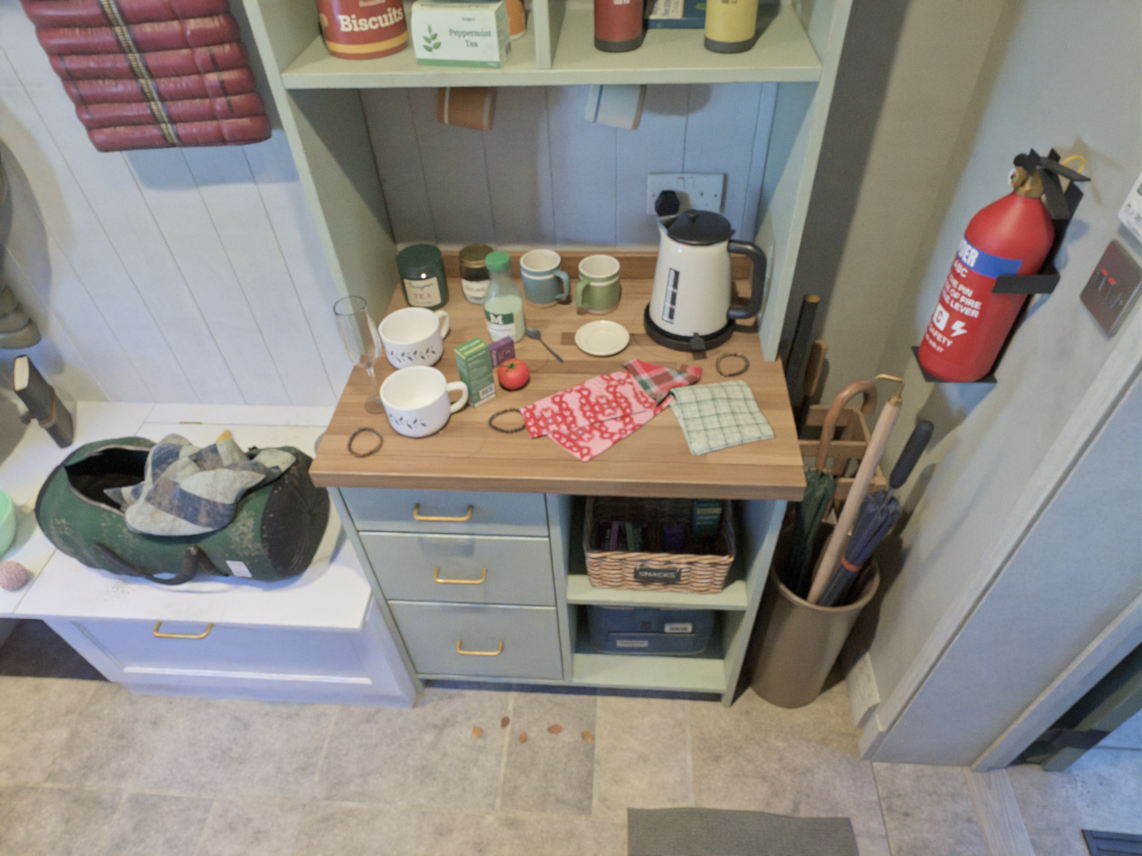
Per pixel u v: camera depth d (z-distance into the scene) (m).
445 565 1.412
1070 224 0.969
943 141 1.319
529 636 1.594
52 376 1.899
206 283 1.648
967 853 1.548
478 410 1.273
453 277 1.572
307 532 1.489
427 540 1.355
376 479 1.186
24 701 1.870
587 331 1.407
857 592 1.572
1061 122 0.994
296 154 1.105
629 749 1.728
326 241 1.213
